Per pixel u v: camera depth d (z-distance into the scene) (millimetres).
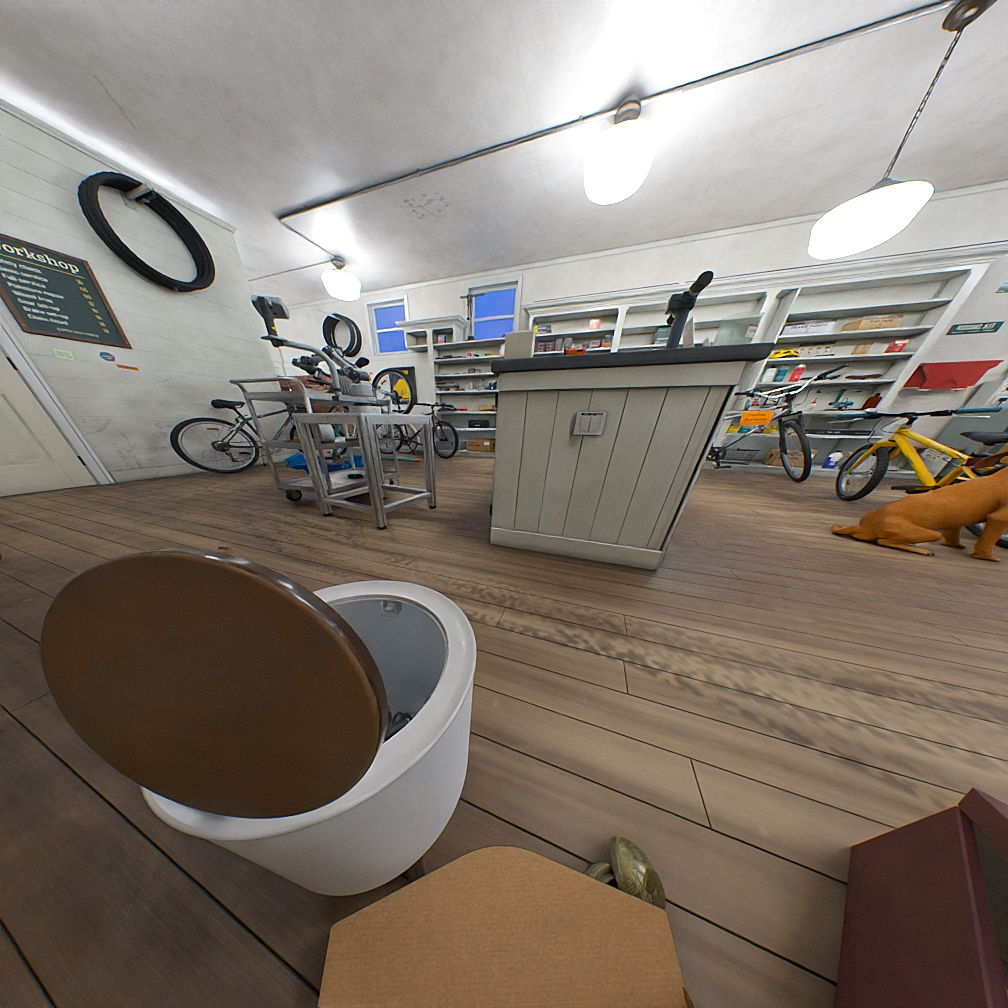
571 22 1296
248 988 256
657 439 814
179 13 1282
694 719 495
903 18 1260
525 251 3037
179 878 317
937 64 1431
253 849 151
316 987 257
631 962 237
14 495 1844
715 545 1208
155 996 252
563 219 2552
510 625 718
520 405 901
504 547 1165
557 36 1344
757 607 800
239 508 1631
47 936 281
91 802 379
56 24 1323
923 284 2432
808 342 2816
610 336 3146
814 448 3171
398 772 161
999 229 2205
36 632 676
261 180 2174
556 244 2912
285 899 304
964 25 1223
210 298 2529
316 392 1350
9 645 637
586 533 1029
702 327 2997
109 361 2082
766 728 481
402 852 230
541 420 900
